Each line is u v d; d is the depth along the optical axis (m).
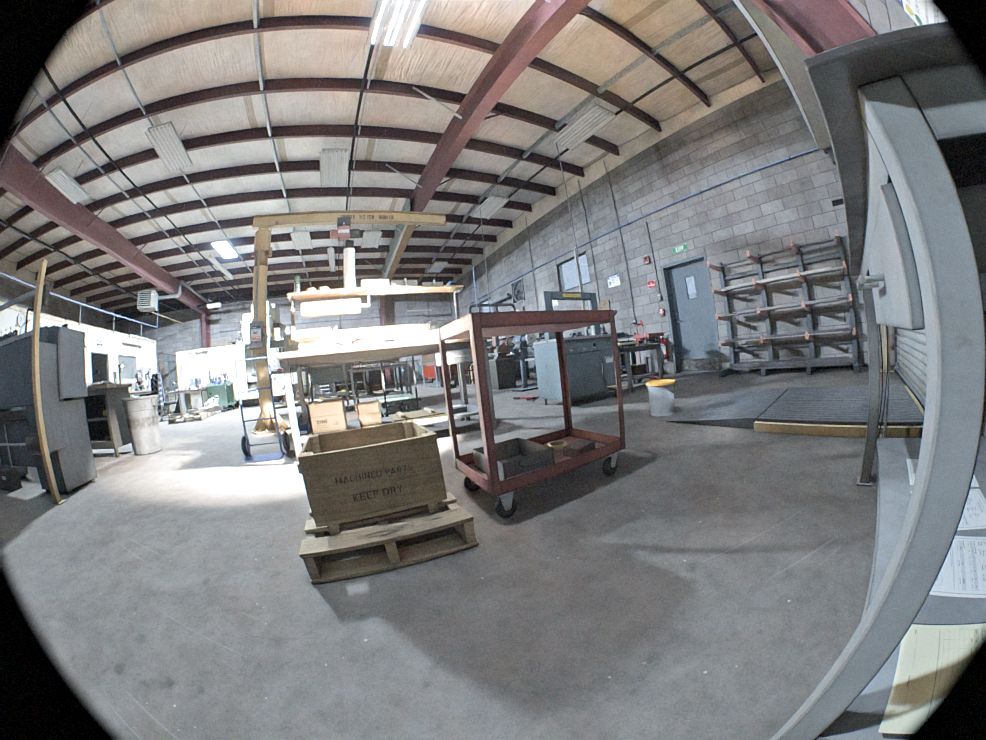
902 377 1.446
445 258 12.731
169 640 0.239
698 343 5.199
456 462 1.523
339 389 8.959
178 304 9.125
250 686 0.258
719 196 4.186
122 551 0.439
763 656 0.299
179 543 0.704
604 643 0.501
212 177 3.817
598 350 3.858
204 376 8.107
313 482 0.859
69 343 0.719
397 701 0.350
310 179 5.561
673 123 4.538
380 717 0.299
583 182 7.028
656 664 0.399
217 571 0.637
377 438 1.339
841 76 0.071
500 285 11.276
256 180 4.794
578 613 0.621
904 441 0.507
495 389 6.744
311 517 1.016
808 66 0.082
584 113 4.024
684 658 0.389
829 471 0.868
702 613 0.503
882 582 0.089
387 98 3.777
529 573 0.827
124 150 1.679
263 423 3.445
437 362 2.703
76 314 3.792
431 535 1.103
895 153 0.067
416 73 3.351
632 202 5.868
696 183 4.506
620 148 5.822
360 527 1.154
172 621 0.310
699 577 0.637
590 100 4.112
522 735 0.280
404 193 7.154
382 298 13.847
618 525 1.030
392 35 2.124
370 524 1.187
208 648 0.301
